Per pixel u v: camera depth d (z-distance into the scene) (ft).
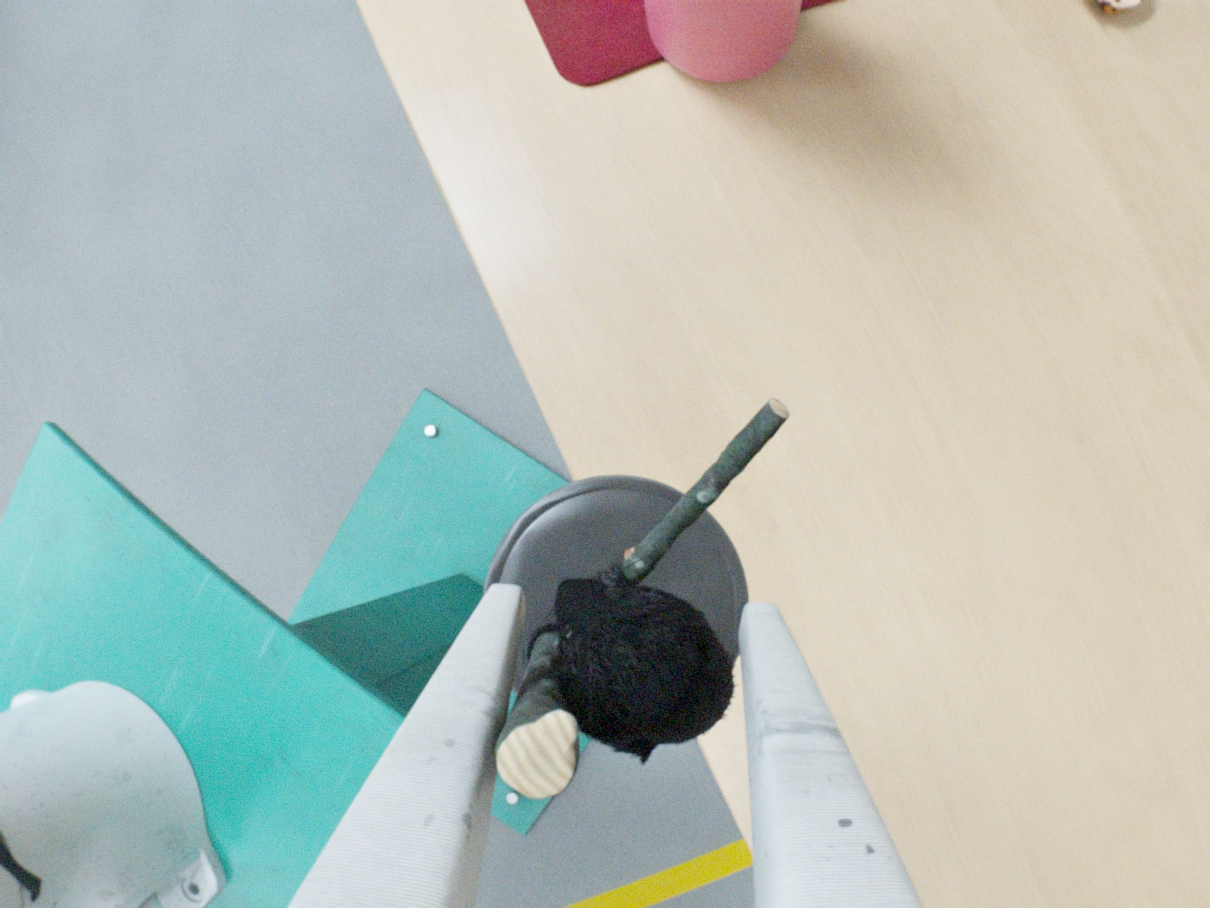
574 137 1.240
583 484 0.467
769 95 1.210
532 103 1.251
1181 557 1.108
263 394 4.414
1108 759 1.106
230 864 1.415
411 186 4.373
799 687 0.284
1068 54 1.158
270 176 4.478
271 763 1.413
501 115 1.255
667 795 4.079
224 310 4.468
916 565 1.157
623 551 0.466
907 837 1.138
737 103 1.215
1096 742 1.111
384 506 4.264
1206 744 1.086
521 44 1.258
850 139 1.194
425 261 4.342
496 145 1.253
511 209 1.246
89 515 1.479
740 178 1.209
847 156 1.193
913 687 1.149
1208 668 1.093
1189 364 1.118
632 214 1.225
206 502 4.427
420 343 4.324
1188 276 1.123
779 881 0.218
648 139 1.227
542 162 1.244
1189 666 1.097
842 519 1.172
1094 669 1.117
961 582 1.148
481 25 1.268
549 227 1.238
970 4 1.180
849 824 0.230
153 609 1.453
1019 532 1.142
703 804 4.057
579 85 1.241
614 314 1.221
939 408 1.163
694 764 4.072
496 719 0.271
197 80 4.585
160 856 1.280
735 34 1.040
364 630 2.718
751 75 1.172
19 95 4.785
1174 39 1.136
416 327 4.330
